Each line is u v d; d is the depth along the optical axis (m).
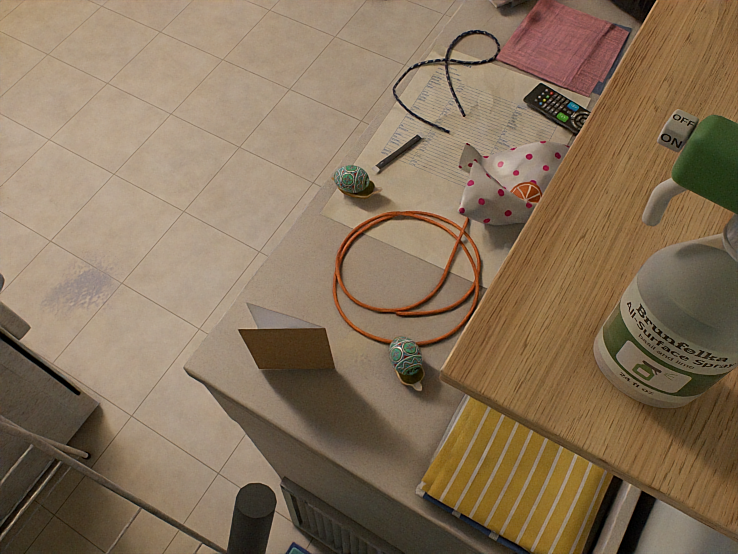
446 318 0.960
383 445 0.877
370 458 0.869
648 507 0.792
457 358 0.506
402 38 2.497
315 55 2.472
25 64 2.510
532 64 1.182
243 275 2.039
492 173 1.072
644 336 0.416
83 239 2.125
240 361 0.941
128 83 2.442
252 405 0.910
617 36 1.207
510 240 1.017
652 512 0.765
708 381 0.425
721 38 0.654
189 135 2.313
